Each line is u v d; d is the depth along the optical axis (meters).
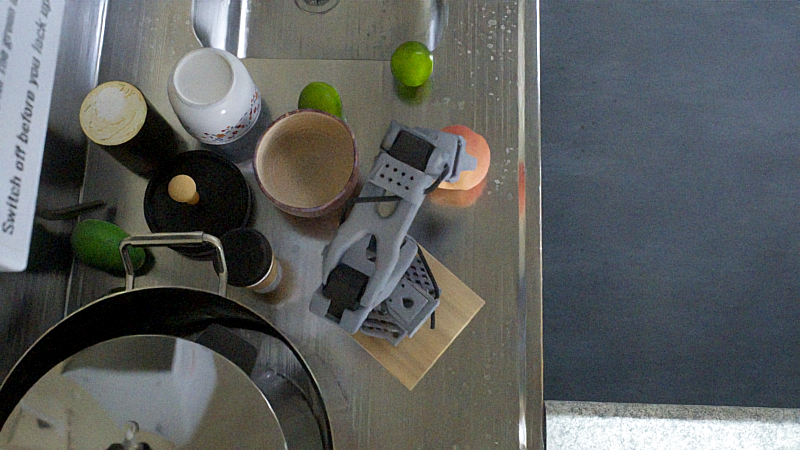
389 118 0.973
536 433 0.874
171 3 1.020
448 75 0.984
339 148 0.936
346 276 0.685
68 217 0.889
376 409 0.891
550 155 1.890
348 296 0.686
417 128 0.752
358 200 0.679
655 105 1.912
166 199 0.935
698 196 1.855
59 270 0.916
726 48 1.942
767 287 1.800
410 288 0.837
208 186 0.938
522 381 0.891
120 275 0.936
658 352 1.773
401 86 0.983
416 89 0.981
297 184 0.938
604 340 1.783
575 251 1.833
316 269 0.931
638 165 1.878
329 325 0.915
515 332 0.906
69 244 0.938
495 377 0.895
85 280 0.936
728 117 1.899
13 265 0.474
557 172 1.880
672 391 1.752
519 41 0.991
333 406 0.740
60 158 0.913
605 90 1.925
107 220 0.953
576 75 1.937
